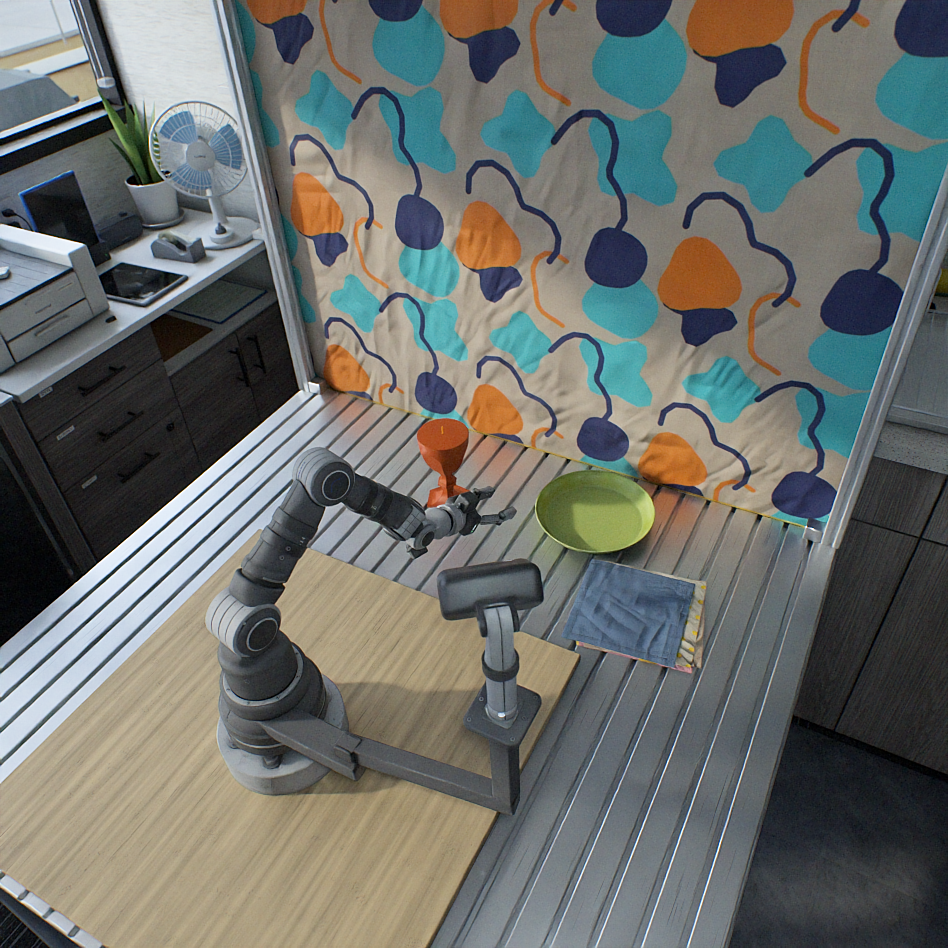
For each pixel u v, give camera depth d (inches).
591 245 49.11
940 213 37.94
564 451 60.61
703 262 46.30
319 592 51.16
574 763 42.18
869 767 71.60
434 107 48.62
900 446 49.76
